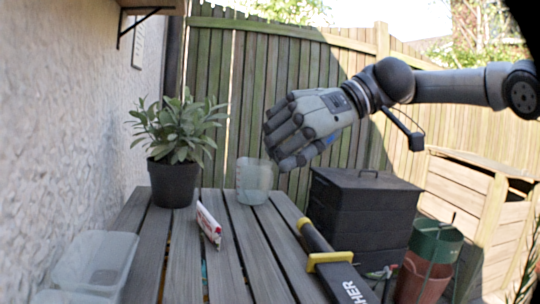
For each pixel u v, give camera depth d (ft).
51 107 1.152
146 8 2.034
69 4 1.117
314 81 5.902
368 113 1.243
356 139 6.327
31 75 0.928
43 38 0.959
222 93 5.836
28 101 0.939
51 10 0.961
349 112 1.211
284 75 5.832
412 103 2.002
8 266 0.811
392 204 4.001
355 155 6.426
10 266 0.824
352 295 1.177
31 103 0.965
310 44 5.706
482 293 4.533
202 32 5.463
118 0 1.804
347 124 1.227
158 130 2.179
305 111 1.177
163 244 1.705
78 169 1.562
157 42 4.223
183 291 1.281
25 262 0.939
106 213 2.176
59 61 1.158
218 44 5.558
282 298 1.264
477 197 4.385
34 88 0.971
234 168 6.253
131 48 2.592
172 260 1.540
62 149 1.322
